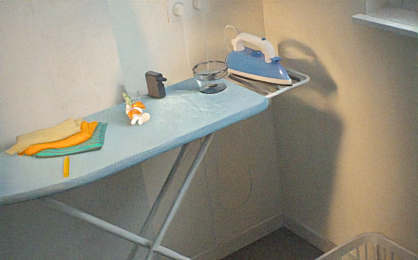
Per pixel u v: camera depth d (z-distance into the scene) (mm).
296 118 2786
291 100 2771
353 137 2531
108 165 1983
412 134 2278
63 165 2019
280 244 3033
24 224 2365
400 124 2307
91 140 2091
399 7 2272
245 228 3035
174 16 2493
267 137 2942
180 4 2490
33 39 2184
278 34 2689
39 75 2230
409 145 2308
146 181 2661
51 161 2051
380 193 2518
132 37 2438
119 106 2348
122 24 2401
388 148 2397
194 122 2163
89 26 2273
